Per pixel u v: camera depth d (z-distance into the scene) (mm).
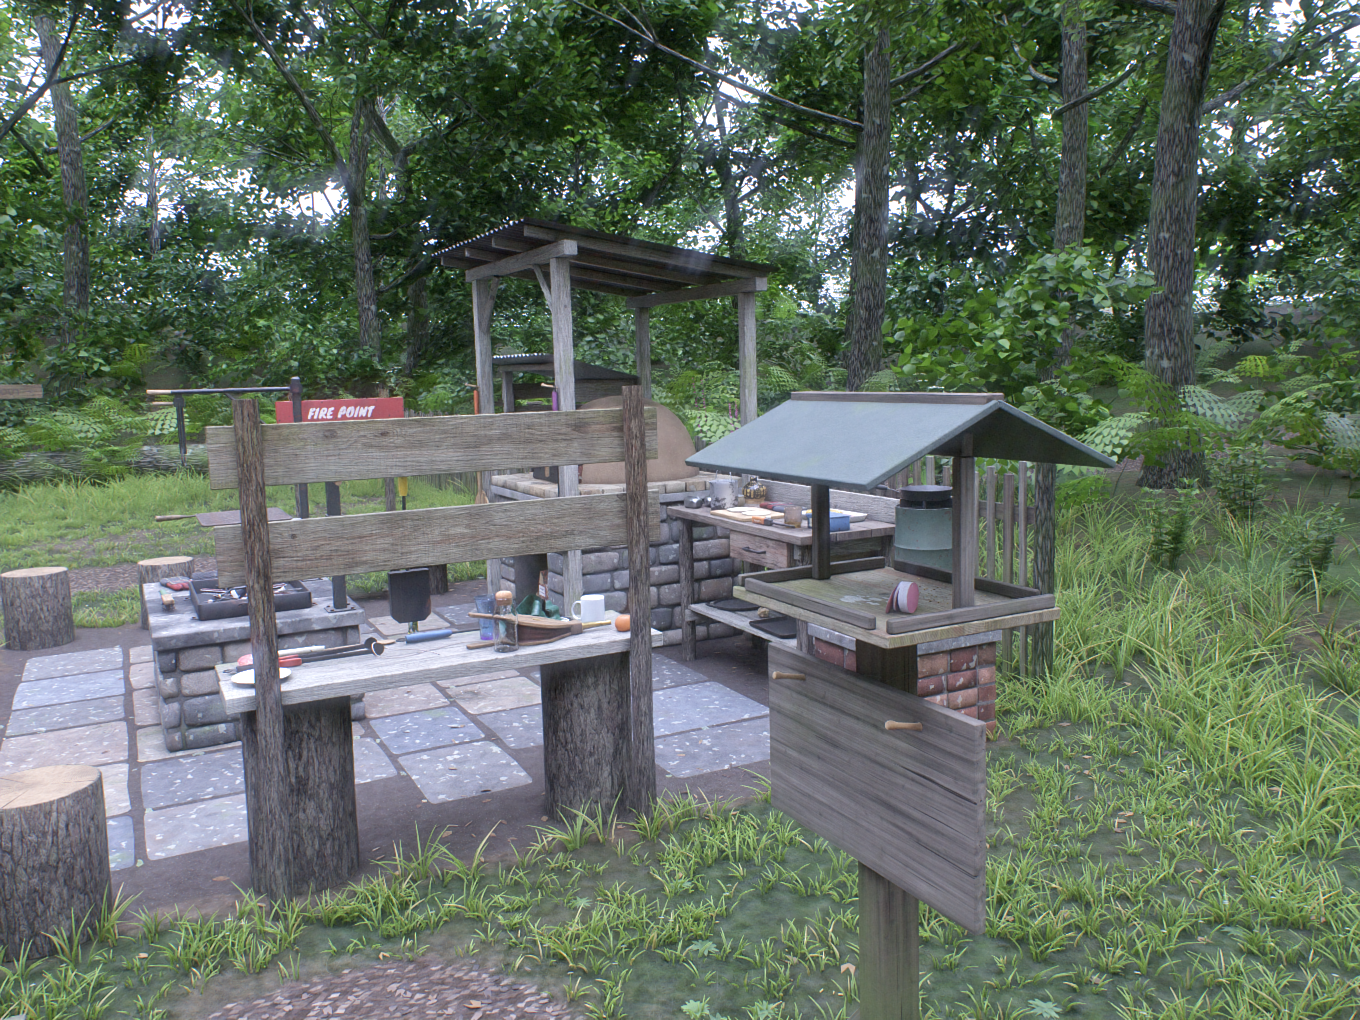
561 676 3622
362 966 2843
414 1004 2668
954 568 1761
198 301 27863
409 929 3004
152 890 3306
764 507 5483
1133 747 4190
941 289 30046
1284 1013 2508
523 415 3344
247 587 2984
